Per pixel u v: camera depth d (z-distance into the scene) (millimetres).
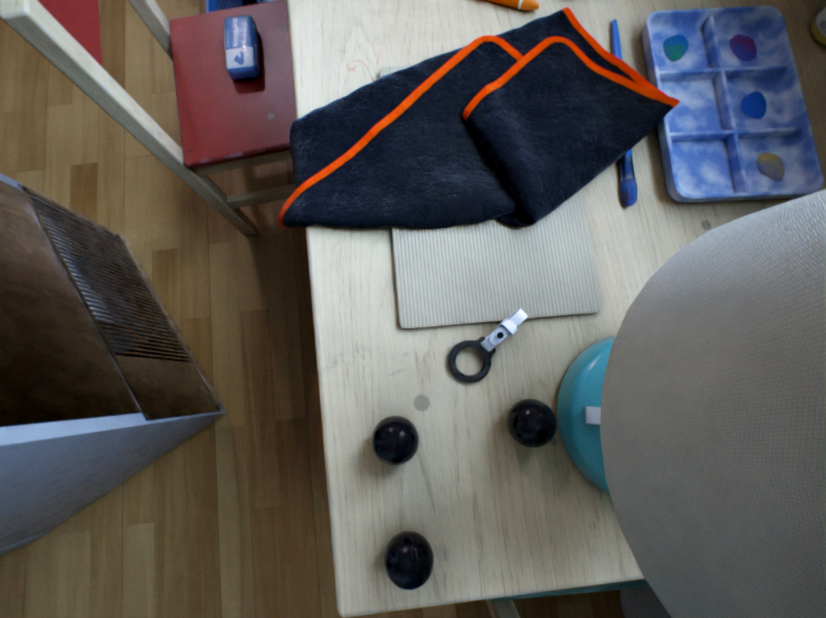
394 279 309
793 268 98
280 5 632
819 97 331
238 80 608
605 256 309
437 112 324
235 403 806
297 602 738
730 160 317
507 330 281
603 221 314
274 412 801
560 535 274
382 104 321
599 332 299
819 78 334
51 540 765
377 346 300
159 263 863
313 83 342
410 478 282
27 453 402
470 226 311
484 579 270
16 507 522
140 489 779
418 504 279
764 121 323
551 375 293
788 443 84
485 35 334
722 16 335
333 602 737
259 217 878
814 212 108
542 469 282
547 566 270
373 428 289
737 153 310
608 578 269
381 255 312
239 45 589
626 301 303
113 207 889
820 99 331
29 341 455
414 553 245
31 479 469
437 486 281
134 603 742
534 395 291
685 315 123
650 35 326
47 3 383
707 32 335
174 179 899
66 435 423
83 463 532
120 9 985
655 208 316
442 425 288
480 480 281
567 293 300
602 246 311
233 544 758
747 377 96
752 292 105
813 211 109
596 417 255
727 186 314
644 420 126
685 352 117
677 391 115
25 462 418
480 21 350
